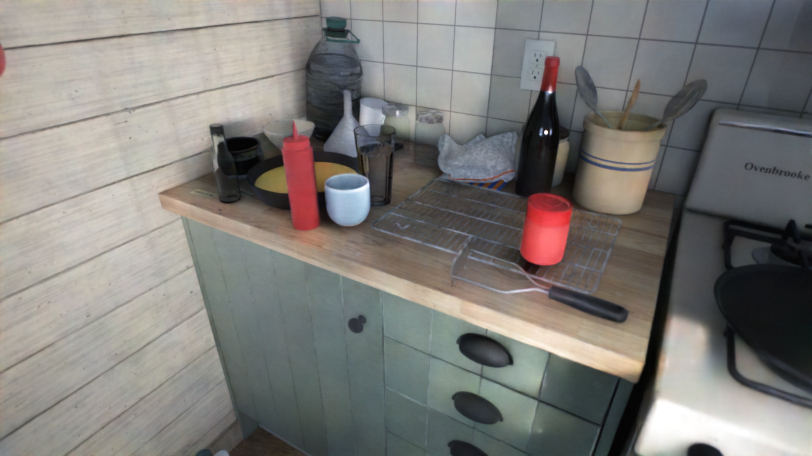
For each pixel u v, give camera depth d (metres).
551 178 1.000
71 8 0.802
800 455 0.477
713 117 0.889
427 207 0.984
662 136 0.886
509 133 1.145
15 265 0.831
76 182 0.886
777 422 0.509
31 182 0.819
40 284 0.876
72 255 0.914
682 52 0.931
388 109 1.184
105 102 0.893
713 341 0.625
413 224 0.917
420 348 0.866
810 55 0.831
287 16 1.232
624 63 0.993
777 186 0.869
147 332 1.113
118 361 1.064
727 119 0.866
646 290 0.731
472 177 1.068
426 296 0.742
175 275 1.143
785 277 0.676
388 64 1.289
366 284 0.865
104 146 0.914
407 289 0.758
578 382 0.711
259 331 1.152
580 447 0.768
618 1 0.949
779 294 0.639
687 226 0.915
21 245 0.831
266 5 1.164
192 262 1.175
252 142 1.148
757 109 0.907
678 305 0.693
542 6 1.026
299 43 1.295
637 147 0.880
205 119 1.099
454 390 0.868
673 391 0.548
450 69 1.202
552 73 0.903
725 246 0.818
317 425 1.209
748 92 0.903
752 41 0.865
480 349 0.760
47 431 0.959
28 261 0.848
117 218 0.975
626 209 0.950
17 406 0.894
